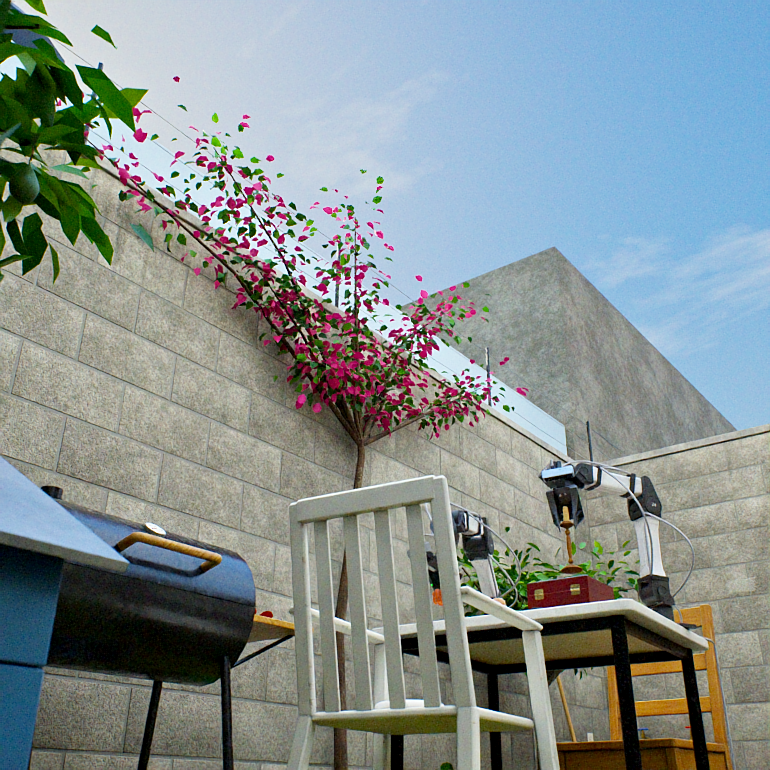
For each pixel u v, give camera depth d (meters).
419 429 4.395
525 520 5.193
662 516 5.637
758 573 5.142
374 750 2.219
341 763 3.260
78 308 2.948
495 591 2.842
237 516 3.280
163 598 2.073
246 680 3.095
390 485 1.941
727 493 5.432
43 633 0.821
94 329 2.975
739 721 4.911
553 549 5.392
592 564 5.810
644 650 2.613
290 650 3.316
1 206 2.324
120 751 2.621
